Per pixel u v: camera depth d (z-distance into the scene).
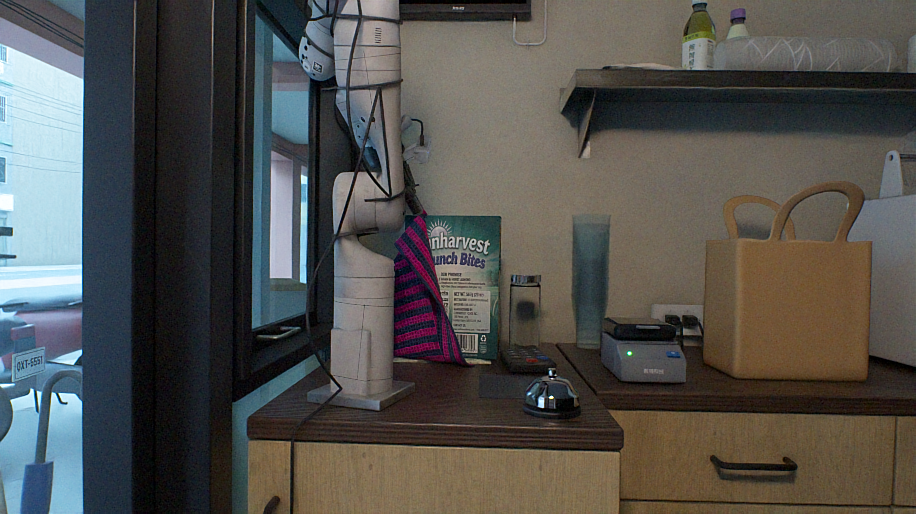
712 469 0.922
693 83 1.165
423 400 0.846
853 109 1.384
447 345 1.091
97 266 0.596
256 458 0.750
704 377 1.035
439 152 1.431
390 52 0.746
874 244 1.213
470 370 1.067
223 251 0.676
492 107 1.423
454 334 1.060
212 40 0.641
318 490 0.747
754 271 1.015
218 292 0.665
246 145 0.737
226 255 0.684
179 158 0.645
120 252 0.595
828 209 1.391
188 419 0.650
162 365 0.651
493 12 1.370
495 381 0.969
